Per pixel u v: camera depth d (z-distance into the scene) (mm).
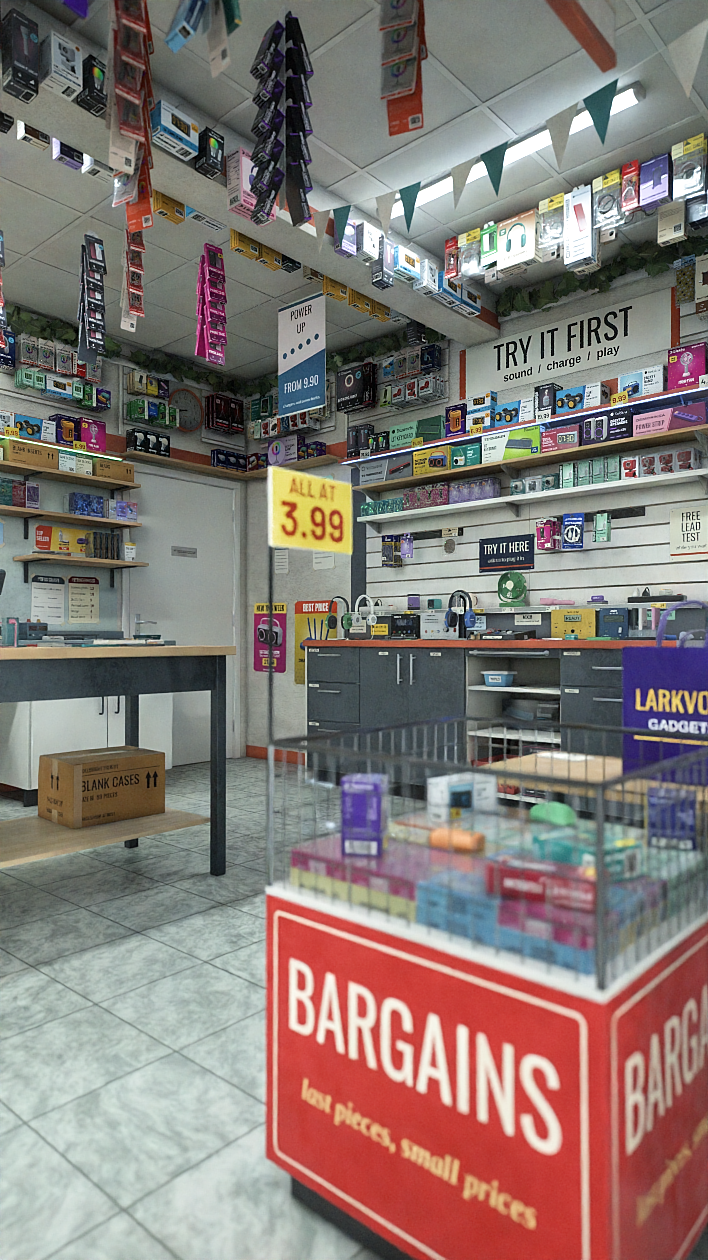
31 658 2427
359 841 1245
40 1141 1427
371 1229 1170
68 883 2914
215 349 3613
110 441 5195
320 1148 1200
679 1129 1070
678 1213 1062
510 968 981
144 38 2348
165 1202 1272
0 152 3237
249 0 2473
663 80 2825
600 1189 903
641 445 3921
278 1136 1262
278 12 2518
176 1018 1878
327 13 2522
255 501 5995
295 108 2415
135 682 2749
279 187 2378
